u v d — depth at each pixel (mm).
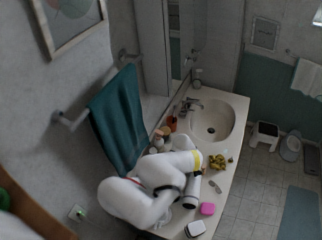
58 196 568
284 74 1650
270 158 2013
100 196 472
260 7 1310
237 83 2019
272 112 2047
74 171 631
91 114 556
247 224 1542
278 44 1475
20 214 239
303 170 1816
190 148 811
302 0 1088
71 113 558
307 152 1935
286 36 1369
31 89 395
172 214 945
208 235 843
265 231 1445
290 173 1831
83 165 674
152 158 529
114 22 606
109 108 576
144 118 1065
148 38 755
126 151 751
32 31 338
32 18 323
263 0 1245
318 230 1335
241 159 2056
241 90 2058
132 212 424
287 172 1849
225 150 1188
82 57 531
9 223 176
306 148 1977
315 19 1193
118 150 712
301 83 1533
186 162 653
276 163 1955
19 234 168
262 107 2072
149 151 1130
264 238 1395
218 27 1260
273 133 1984
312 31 1196
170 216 928
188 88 1625
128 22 678
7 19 275
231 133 1277
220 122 1533
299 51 1390
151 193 663
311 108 1705
